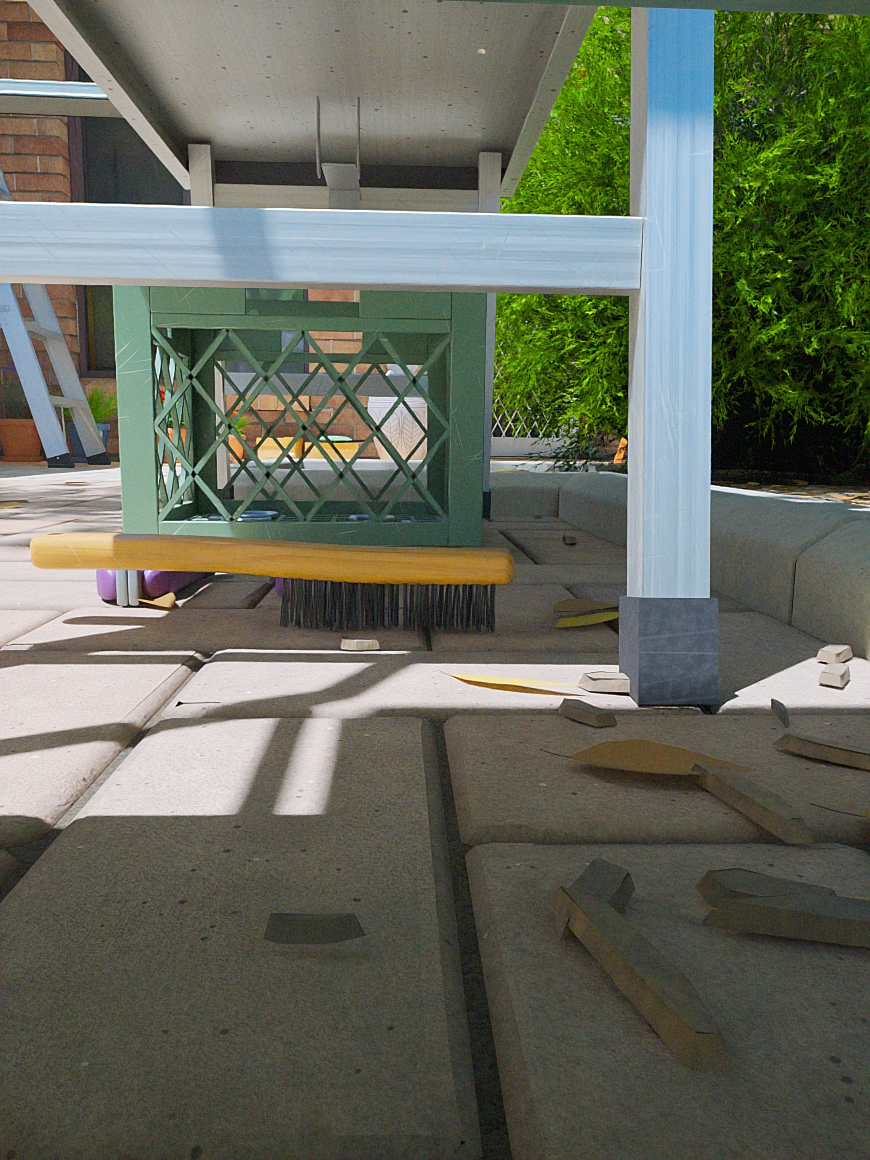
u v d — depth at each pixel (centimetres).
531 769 29.7
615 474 131.6
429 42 86.8
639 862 23.4
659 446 37.4
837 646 45.9
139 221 36.9
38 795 27.2
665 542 37.5
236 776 29.0
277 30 84.7
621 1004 17.4
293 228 37.2
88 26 84.4
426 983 18.1
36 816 25.8
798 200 138.2
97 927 20.0
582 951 19.2
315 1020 16.9
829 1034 16.6
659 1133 14.1
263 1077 15.3
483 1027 17.3
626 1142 13.9
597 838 25.3
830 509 60.1
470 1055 16.5
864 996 17.7
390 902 21.2
